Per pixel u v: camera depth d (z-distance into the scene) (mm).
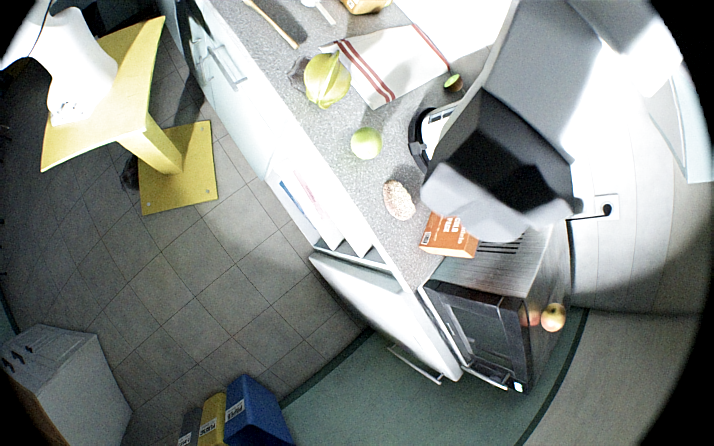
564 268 424
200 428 712
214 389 1000
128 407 682
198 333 1011
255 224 1180
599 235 408
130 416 644
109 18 532
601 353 339
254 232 1176
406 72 479
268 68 354
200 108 1061
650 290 223
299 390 1174
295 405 1066
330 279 1112
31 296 410
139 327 860
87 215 756
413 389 821
